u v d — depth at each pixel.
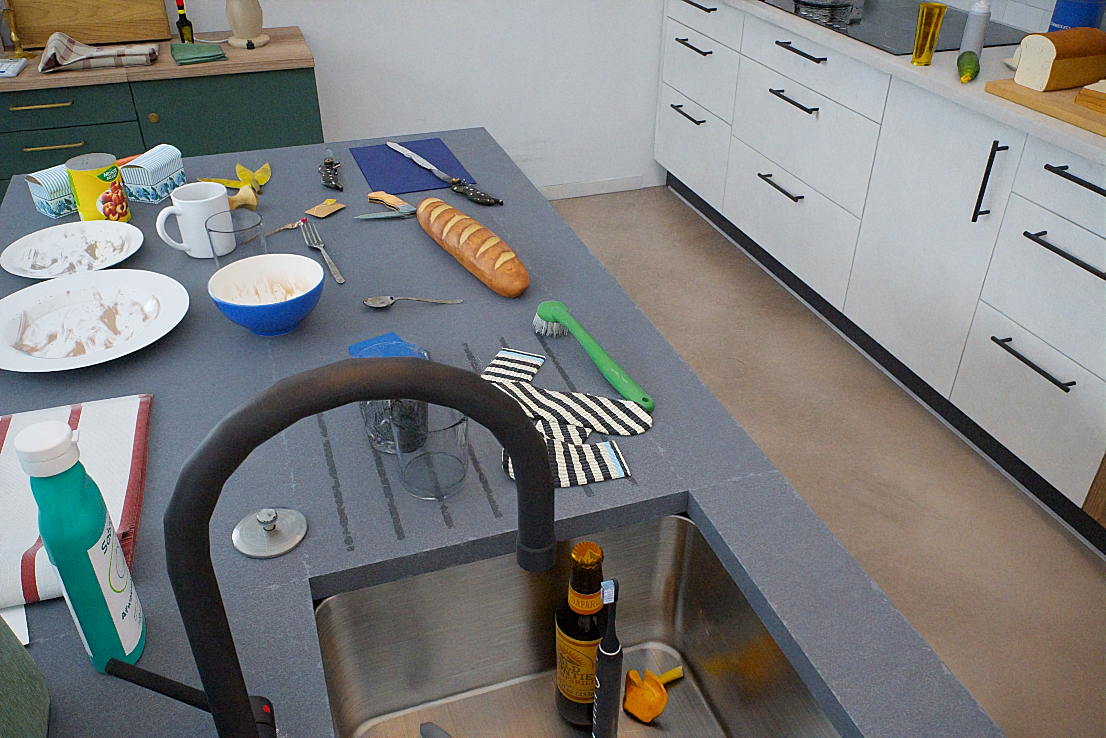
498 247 1.347
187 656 0.786
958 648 1.943
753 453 1.025
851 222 2.745
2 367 1.114
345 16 3.293
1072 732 1.775
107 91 2.771
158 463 1.003
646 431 1.057
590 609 0.900
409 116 3.559
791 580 0.865
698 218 3.792
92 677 0.767
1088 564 2.152
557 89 3.699
